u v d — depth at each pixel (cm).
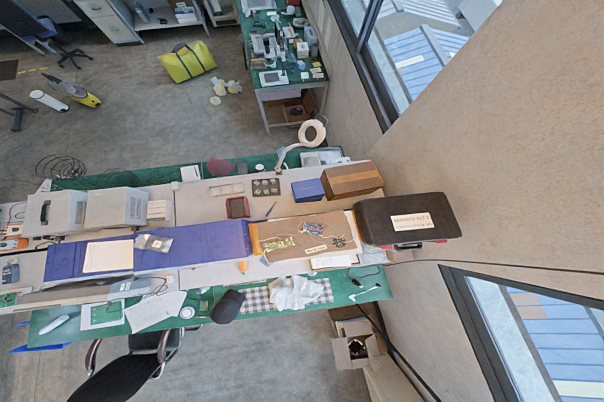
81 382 168.1
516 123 39.4
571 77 31.1
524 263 43.6
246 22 186.2
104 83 264.0
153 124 243.9
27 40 229.1
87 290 66.1
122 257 53.8
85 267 53.2
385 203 51.0
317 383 165.8
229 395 164.2
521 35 35.8
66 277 53.0
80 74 269.2
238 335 176.7
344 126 157.9
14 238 91.5
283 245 51.0
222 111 248.2
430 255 74.7
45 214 79.0
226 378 167.6
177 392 165.2
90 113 249.9
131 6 271.7
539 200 38.5
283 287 105.4
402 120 73.3
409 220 49.6
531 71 35.5
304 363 170.0
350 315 163.5
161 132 240.3
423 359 115.8
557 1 30.8
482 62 43.0
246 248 54.2
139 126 243.3
